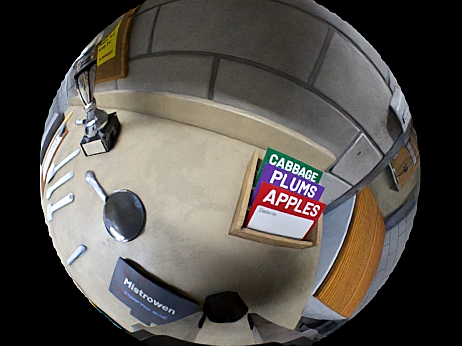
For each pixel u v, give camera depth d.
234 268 0.150
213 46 0.148
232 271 0.147
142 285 0.094
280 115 0.225
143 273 0.113
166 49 0.153
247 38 0.127
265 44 0.129
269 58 0.148
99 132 0.166
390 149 0.134
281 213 0.161
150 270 0.122
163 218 0.167
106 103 0.253
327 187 0.328
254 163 0.196
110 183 0.168
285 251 0.173
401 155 0.422
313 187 0.171
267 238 0.151
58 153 0.130
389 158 0.150
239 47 0.144
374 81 0.071
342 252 0.290
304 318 0.531
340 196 0.333
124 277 0.090
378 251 0.275
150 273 0.119
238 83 0.199
